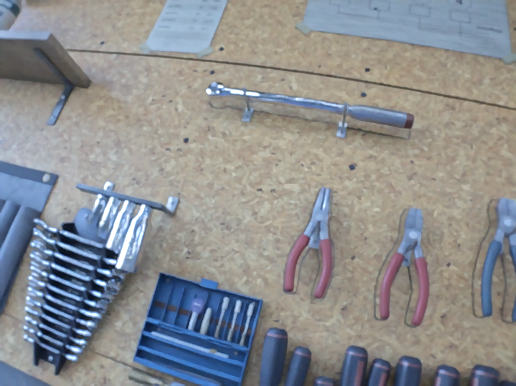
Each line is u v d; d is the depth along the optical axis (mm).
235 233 561
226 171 602
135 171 625
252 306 506
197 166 613
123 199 533
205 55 704
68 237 566
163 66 708
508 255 493
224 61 692
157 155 631
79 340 527
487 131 570
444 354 458
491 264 464
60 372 511
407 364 427
